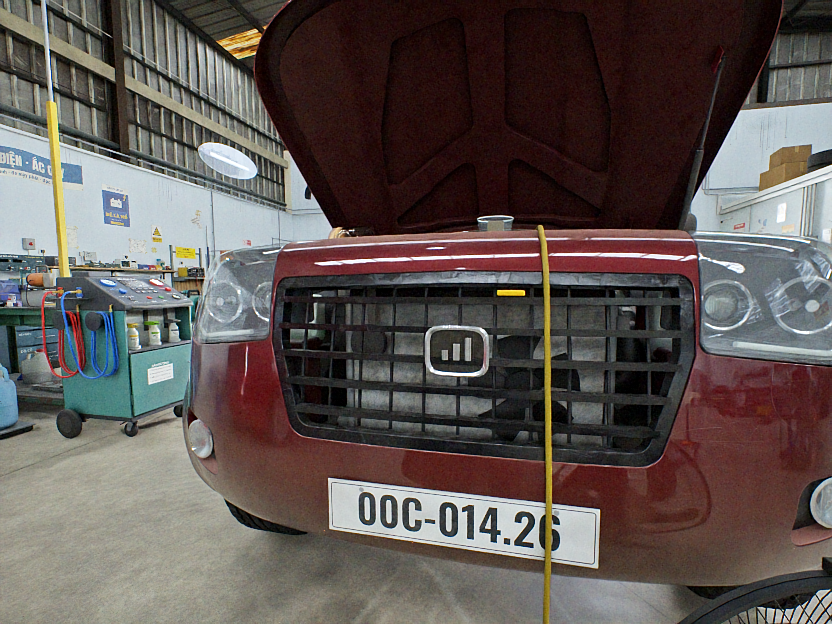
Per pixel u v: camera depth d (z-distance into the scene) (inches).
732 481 26.89
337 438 32.53
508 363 29.22
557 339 37.96
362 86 56.11
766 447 26.89
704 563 28.16
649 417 28.62
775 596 15.48
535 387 37.31
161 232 275.04
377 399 42.70
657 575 29.30
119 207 245.50
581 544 27.88
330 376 34.05
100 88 242.77
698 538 27.31
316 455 32.88
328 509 33.23
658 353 36.72
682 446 27.18
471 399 40.36
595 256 28.95
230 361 36.59
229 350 36.77
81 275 103.87
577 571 30.29
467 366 29.96
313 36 49.40
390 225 81.40
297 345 43.63
